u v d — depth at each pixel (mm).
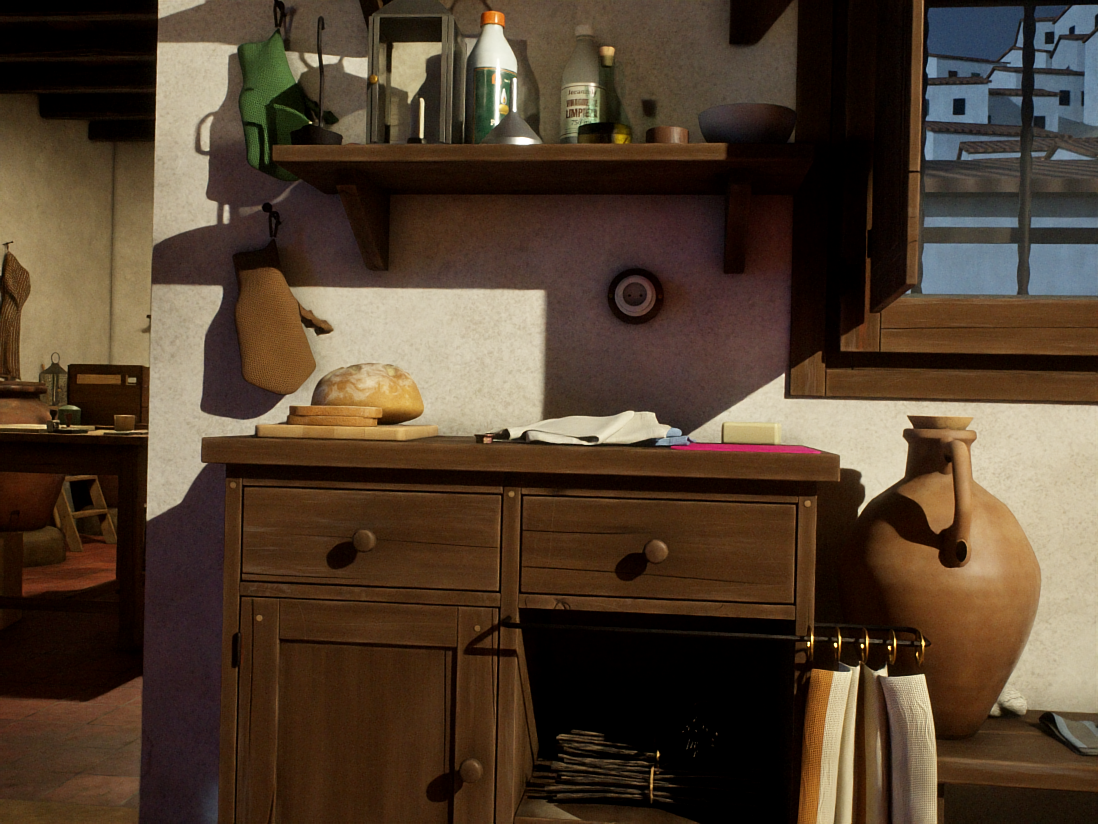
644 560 1485
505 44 1828
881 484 1854
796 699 1462
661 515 1482
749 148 1623
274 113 1912
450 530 1516
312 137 1697
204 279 1991
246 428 1983
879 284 1674
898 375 1841
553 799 1565
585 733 1720
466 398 1938
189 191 1995
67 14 5480
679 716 1879
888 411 1852
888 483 1853
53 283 7678
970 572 1545
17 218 7246
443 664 1524
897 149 1471
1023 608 1571
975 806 1837
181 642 1996
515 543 1505
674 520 1480
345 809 1540
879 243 1647
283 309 1924
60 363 7788
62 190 7762
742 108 1670
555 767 1583
